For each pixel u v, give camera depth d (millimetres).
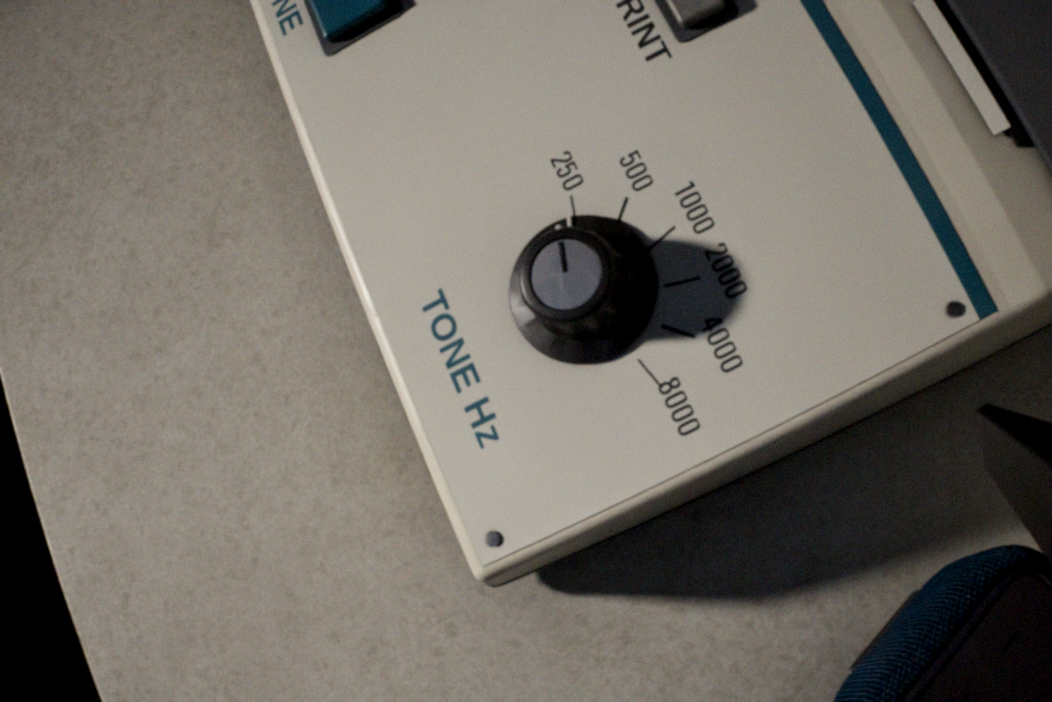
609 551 435
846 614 422
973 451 435
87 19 518
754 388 381
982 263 369
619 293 386
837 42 395
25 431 464
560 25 423
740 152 397
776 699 415
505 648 427
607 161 409
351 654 430
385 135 433
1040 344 444
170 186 489
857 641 419
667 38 412
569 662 424
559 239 383
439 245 419
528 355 403
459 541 401
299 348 465
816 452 439
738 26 406
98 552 447
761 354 383
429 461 407
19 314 479
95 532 450
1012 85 373
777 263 387
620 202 405
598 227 401
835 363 376
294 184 485
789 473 438
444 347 412
